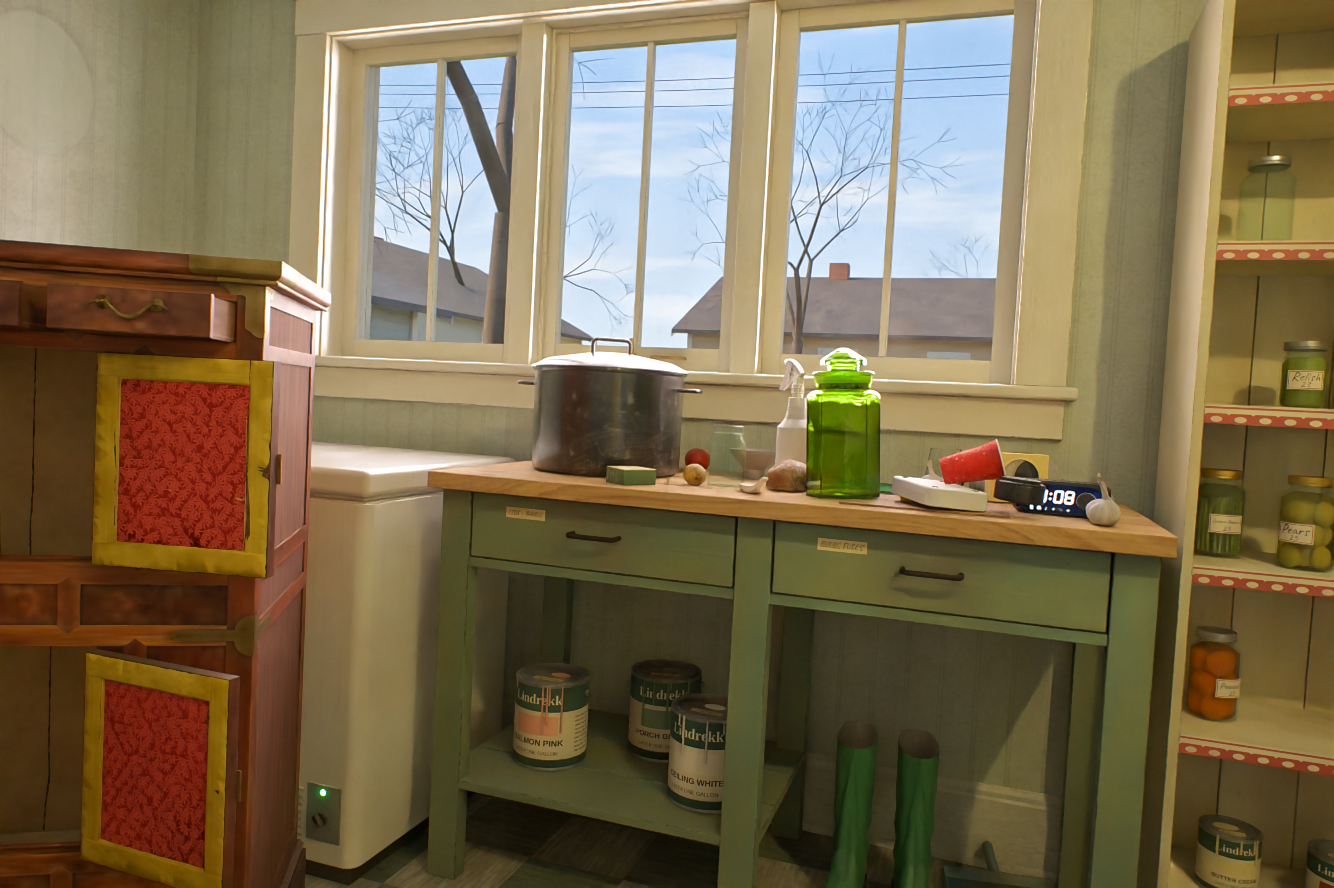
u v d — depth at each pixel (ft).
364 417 8.874
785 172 7.765
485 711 7.693
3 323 3.584
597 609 8.098
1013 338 7.199
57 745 5.291
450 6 8.374
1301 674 6.246
